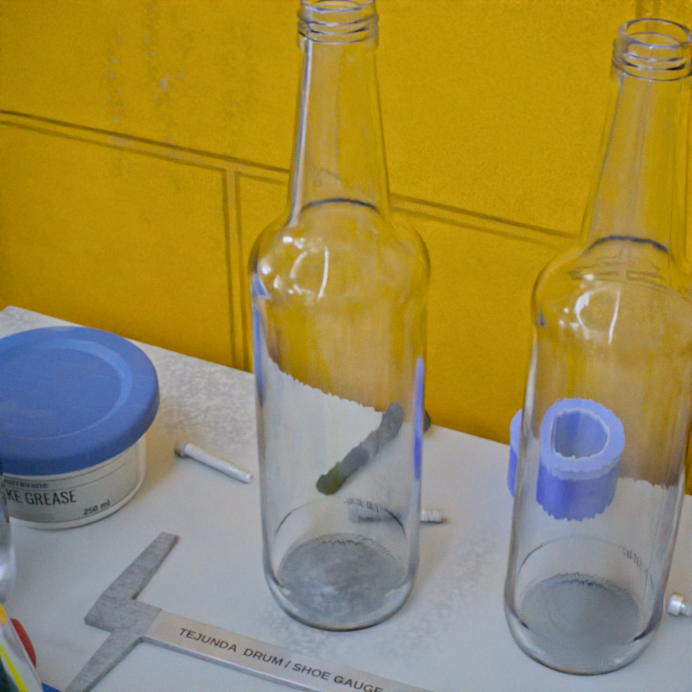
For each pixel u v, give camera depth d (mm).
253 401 723
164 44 692
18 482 625
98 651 581
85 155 753
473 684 572
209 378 739
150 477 676
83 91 730
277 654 580
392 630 597
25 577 621
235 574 624
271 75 676
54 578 621
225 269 754
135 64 706
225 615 604
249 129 698
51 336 679
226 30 672
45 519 639
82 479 629
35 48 728
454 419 743
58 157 762
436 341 721
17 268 823
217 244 747
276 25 659
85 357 670
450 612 605
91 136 744
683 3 570
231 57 680
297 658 579
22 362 667
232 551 635
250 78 682
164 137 724
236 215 731
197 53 687
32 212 793
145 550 630
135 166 742
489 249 677
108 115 731
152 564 623
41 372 661
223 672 578
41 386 652
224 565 628
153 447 694
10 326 777
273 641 592
